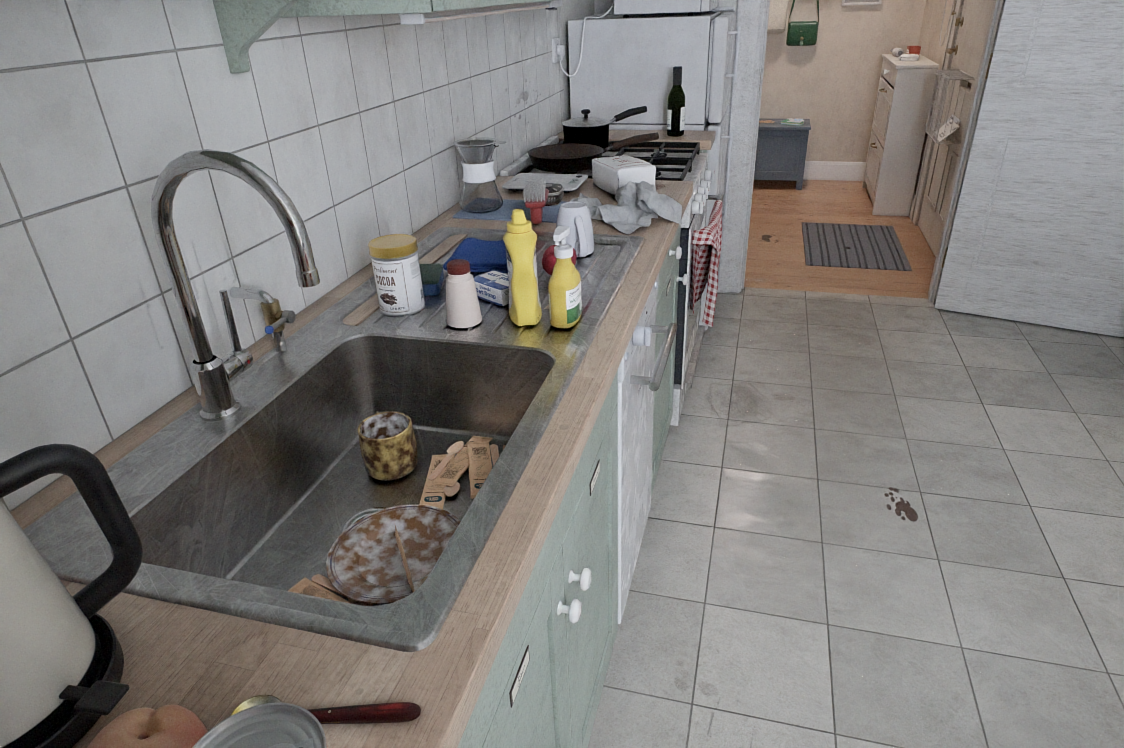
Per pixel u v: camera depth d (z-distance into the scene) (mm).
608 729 1524
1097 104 2730
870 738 1485
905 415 2562
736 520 2098
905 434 2457
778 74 5314
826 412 2599
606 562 1438
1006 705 1540
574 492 1049
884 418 2550
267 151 1176
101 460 900
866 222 4571
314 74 1277
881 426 2506
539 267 1475
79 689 552
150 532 826
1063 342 3015
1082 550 1939
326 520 1043
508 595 676
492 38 2057
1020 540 1982
